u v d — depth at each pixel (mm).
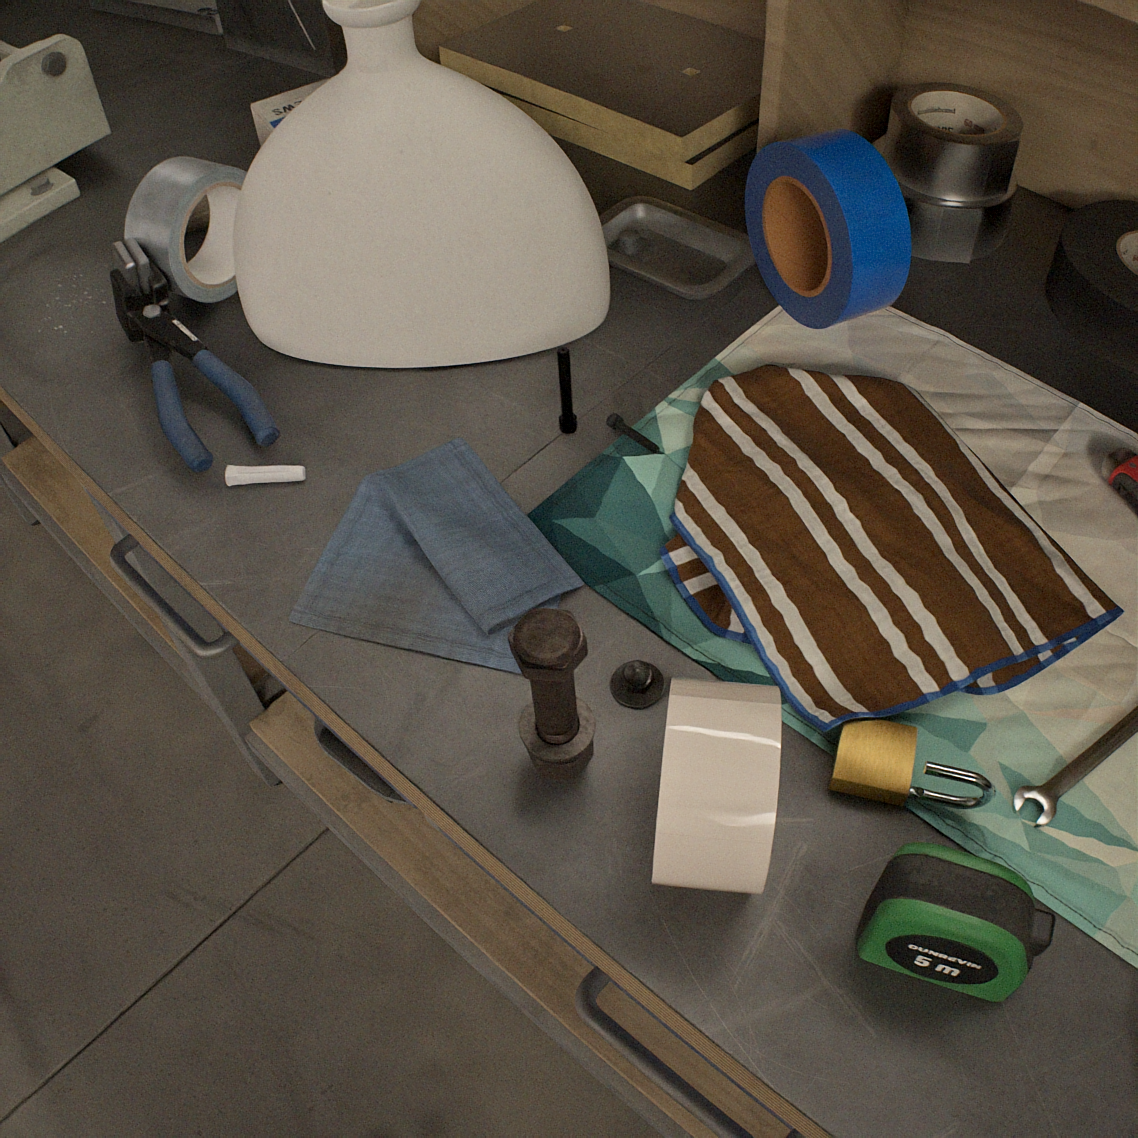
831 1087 419
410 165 606
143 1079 1197
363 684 562
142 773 1480
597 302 715
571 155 898
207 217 839
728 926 469
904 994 443
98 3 1237
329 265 656
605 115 861
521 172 627
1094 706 527
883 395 647
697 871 429
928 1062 422
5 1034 1228
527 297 682
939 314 738
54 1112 1164
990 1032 428
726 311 748
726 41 932
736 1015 442
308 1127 1162
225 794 1455
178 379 732
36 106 865
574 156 896
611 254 765
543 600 579
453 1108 1175
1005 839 485
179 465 675
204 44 1124
